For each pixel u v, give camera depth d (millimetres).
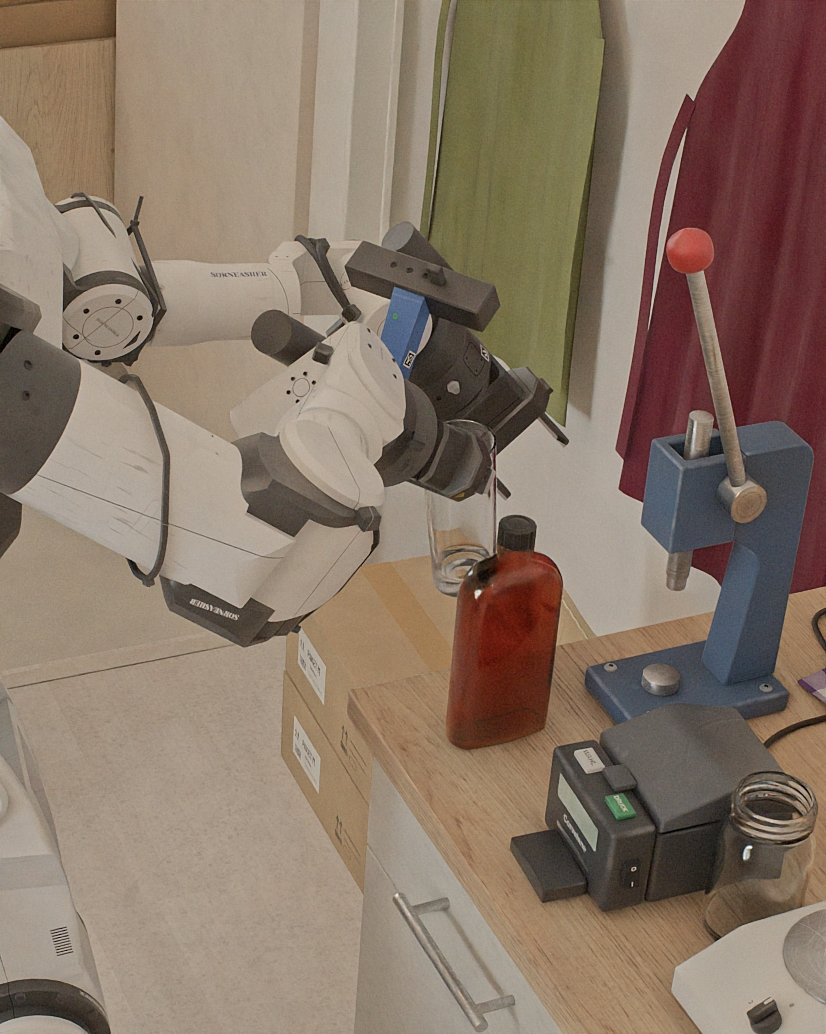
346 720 2813
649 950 1671
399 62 2822
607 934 1684
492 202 2769
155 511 1257
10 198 1332
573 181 2583
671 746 1729
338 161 2904
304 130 3028
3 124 1472
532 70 2643
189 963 2725
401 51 2815
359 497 1329
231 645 3323
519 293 2775
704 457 1796
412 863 1916
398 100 2873
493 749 1877
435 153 2895
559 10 2556
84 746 3087
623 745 1741
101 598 3406
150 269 1773
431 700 1931
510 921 1690
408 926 1826
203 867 2885
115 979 2689
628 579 2731
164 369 3803
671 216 2378
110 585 3439
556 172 2602
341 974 2729
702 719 1761
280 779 3056
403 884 1945
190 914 2804
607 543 2768
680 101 2421
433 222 2960
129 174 3815
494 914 1710
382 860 1985
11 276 1311
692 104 2301
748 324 2275
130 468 1243
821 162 2111
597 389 2724
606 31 2546
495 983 1785
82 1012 1735
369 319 1824
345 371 1522
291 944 2770
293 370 1594
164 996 2671
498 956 1769
